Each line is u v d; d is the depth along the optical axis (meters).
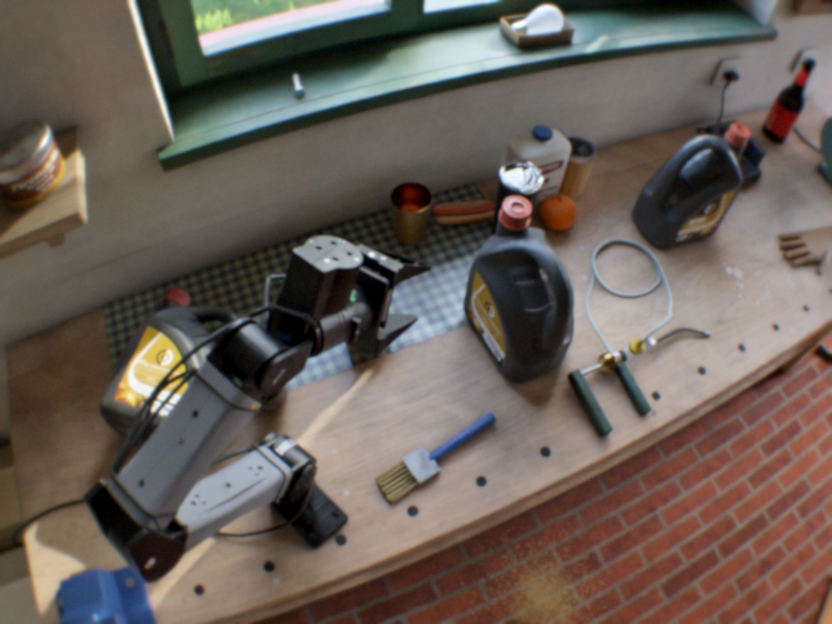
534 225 1.205
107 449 0.913
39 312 0.997
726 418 1.917
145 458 0.526
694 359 1.042
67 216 0.646
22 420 0.928
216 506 0.641
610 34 1.077
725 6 1.228
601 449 0.946
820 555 1.621
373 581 1.618
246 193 1.019
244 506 0.677
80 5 0.608
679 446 1.862
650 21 1.128
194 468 0.527
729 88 1.361
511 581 1.625
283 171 1.016
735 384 1.034
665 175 1.058
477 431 0.943
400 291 1.104
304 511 0.869
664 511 1.739
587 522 1.724
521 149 1.084
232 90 0.933
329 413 0.970
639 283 1.134
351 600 1.584
